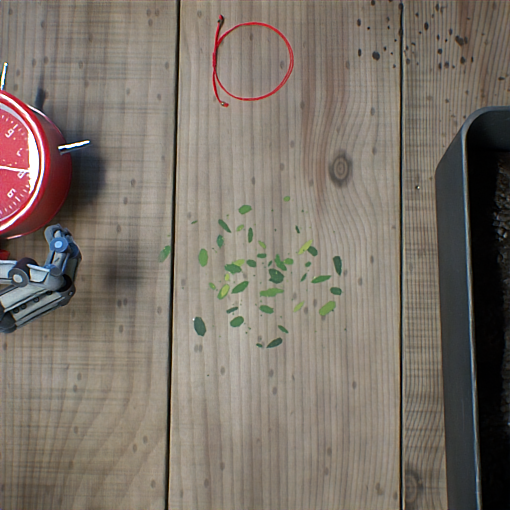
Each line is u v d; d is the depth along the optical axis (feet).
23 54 1.695
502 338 1.520
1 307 1.321
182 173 1.667
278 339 1.632
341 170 1.661
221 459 1.617
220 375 1.631
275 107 1.674
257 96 1.677
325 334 1.633
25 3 1.704
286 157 1.665
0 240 1.663
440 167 1.557
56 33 1.697
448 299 1.501
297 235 1.651
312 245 1.649
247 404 1.625
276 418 1.621
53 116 1.682
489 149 1.590
